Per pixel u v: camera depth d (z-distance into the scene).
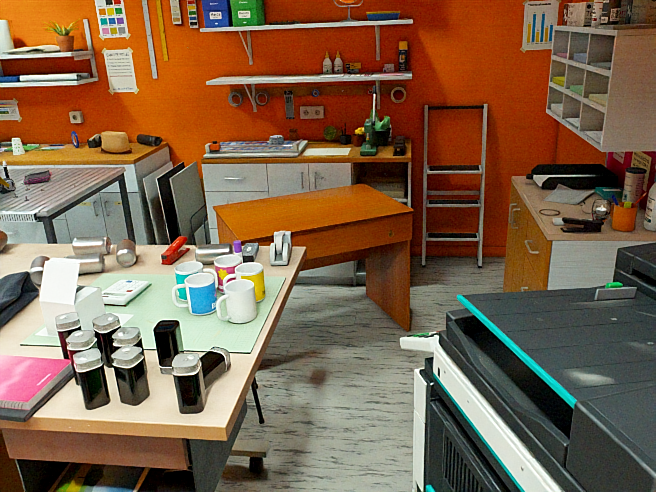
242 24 3.715
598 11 2.306
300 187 3.733
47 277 1.516
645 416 0.735
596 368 0.879
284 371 3.041
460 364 1.098
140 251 2.118
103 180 3.342
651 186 2.445
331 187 3.706
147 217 4.027
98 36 4.147
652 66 1.960
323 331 3.414
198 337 1.509
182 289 1.690
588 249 2.260
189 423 1.193
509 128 4.012
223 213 3.149
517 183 2.934
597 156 3.908
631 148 2.065
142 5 4.023
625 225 2.233
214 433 1.186
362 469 2.359
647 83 1.981
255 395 2.614
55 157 3.991
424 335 1.316
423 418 1.307
